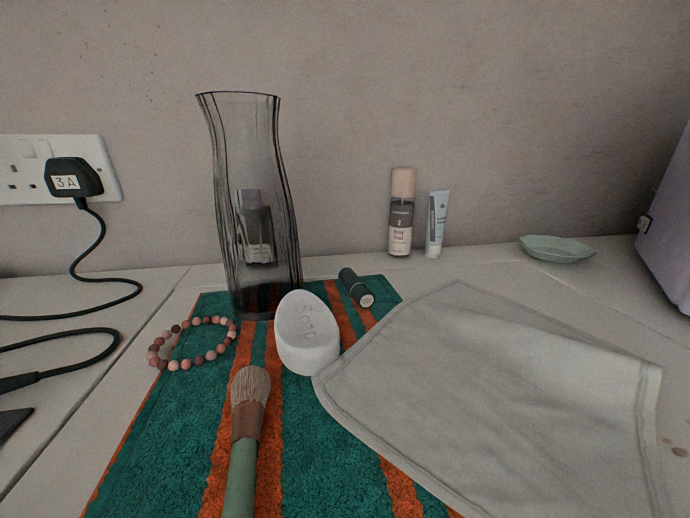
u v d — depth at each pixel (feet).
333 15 1.152
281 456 0.531
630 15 1.343
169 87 1.155
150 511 0.456
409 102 1.328
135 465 0.521
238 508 0.411
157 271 1.326
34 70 1.069
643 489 0.488
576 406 0.634
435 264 1.372
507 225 1.689
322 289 1.124
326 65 1.215
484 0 1.219
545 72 1.379
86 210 1.214
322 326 0.762
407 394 0.652
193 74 1.151
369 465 0.515
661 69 1.470
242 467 0.460
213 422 0.597
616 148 1.607
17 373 0.750
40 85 1.089
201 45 1.119
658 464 0.523
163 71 1.132
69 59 1.073
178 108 1.188
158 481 0.496
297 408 0.626
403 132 1.377
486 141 1.464
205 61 1.141
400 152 1.413
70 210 1.271
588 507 0.459
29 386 0.710
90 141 1.159
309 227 1.487
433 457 0.523
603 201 1.735
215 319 0.902
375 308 0.993
